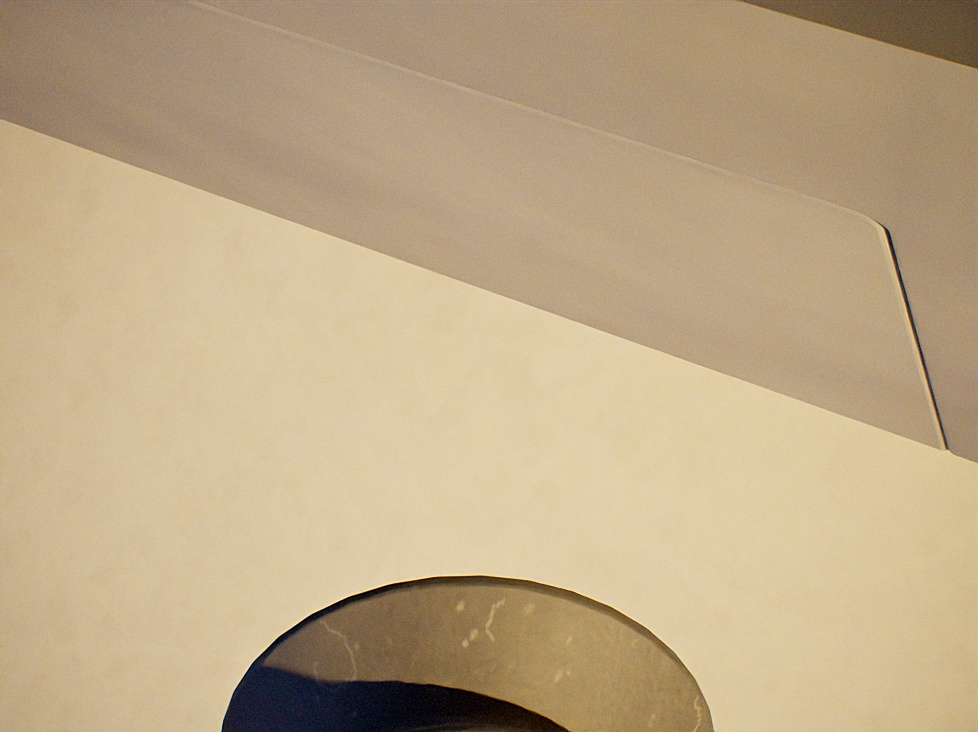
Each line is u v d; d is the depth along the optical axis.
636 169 0.179
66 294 0.459
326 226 0.268
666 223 0.193
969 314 0.181
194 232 0.451
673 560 0.386
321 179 0.240
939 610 0.364
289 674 0.101
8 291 0.465
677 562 0.385
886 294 0.186
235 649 0.416
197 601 0.423
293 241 0.440
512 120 0.180
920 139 0.142
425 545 0.406
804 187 0.164
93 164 0.467
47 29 0.222
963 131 0.137
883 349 0.207
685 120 0.159
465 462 0.408
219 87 0.215
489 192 0.211
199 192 0.453
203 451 0.433
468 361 0.415
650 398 0.397
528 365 0.409
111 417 0.444
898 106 0.137
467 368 0.415
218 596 0.421
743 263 0.196
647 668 0.101
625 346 0.403
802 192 0.165
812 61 0.135
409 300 0.424
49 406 0.452
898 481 0.374
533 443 0.404
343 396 0.424
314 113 0.208
